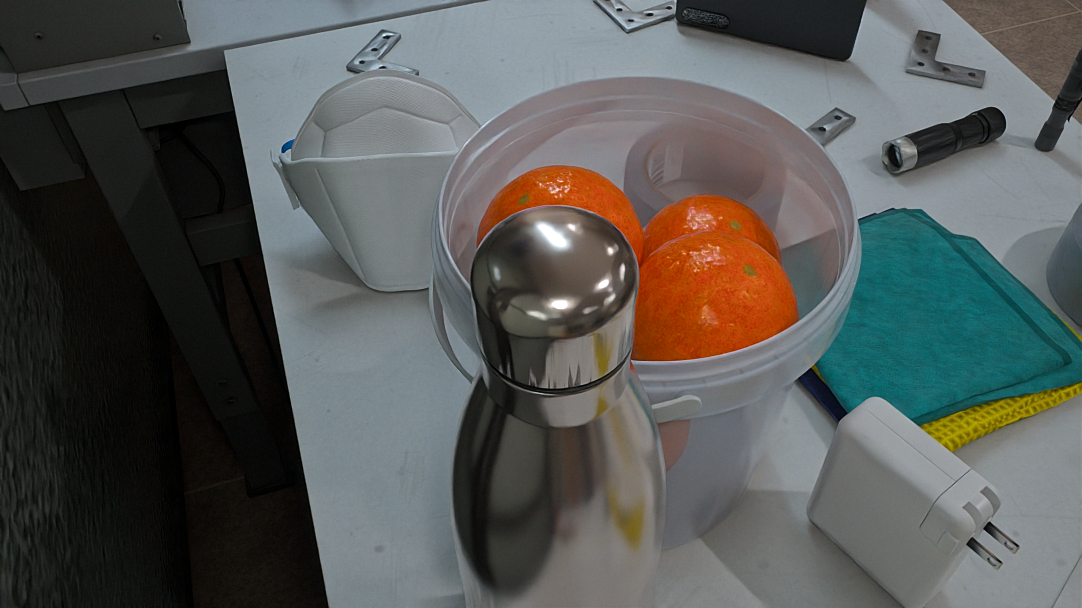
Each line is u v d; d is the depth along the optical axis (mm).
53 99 828
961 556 458
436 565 517
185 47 837
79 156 924
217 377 1163
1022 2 2151
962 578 508
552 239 249
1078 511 532
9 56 802
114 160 902
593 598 327
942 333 588
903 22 843
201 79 873
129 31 817
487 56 822
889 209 689
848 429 457
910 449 446
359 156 599
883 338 586
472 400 297
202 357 1130
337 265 664
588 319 242
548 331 242
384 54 825
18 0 772
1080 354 582
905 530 459
